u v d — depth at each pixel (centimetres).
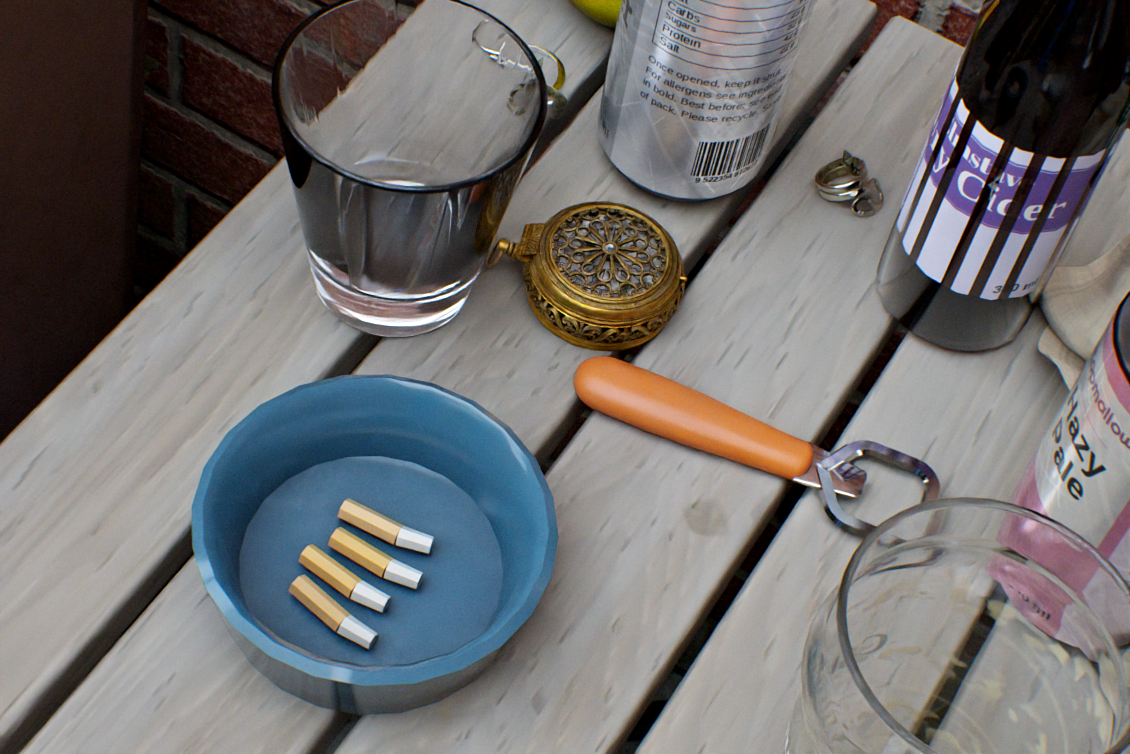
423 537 66.9
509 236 76.8
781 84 74.4
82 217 106.5
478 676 65.8
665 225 78.1
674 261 74.1
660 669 66.9
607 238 73.9
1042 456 65.5
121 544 67.0
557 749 64.6
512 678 65.9
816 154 81.3
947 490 72.4
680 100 73.5
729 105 73.6
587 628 67.3
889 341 113.4
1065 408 63.9
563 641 66.9
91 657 65.7
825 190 79.0
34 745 62.6
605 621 67.6
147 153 140.7
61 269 107.5
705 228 78.4
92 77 99.2
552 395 72.7
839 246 78.6
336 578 65.6
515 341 73.9
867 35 87.6
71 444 69.1
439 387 67.9
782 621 68.4
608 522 69.9
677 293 73.9
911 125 82.9
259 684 64.7
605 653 66.9
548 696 65.7
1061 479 63.9
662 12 71.1
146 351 71.7
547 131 81.1
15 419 112.4
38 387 112.9
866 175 79.0
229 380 71.4
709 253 116.5
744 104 73.8
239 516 66.4
